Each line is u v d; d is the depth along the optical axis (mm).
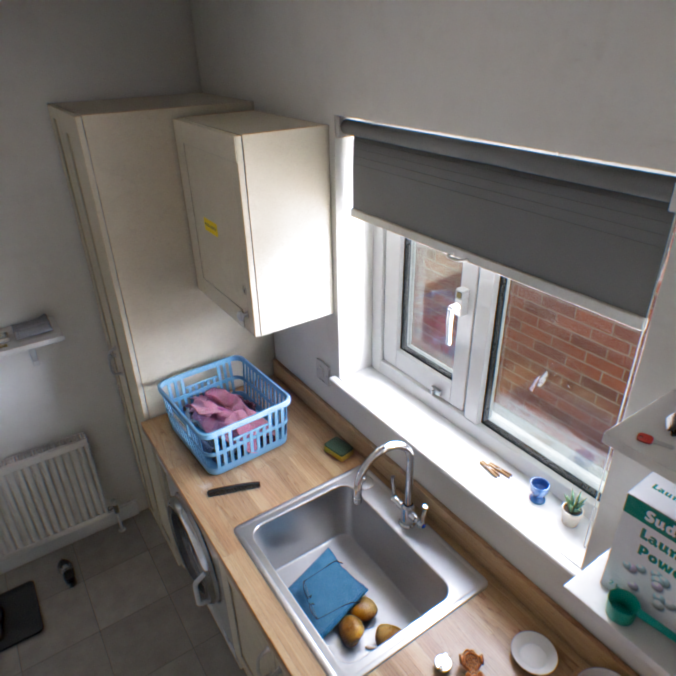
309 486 1876
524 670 1324
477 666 1312
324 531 1917
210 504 1813
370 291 1942
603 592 1038
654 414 914
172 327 2127
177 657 2275
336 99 1560
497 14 1061
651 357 999
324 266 1815
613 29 894
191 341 2198
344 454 1972
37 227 2169
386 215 1594
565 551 1334
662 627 938
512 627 1420
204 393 2238
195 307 2149
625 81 901
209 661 2258
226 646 2313
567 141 1015
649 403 1028
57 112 1889
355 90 1479
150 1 2090
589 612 1015
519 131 1094
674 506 914
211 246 1874
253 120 1736
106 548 2769
